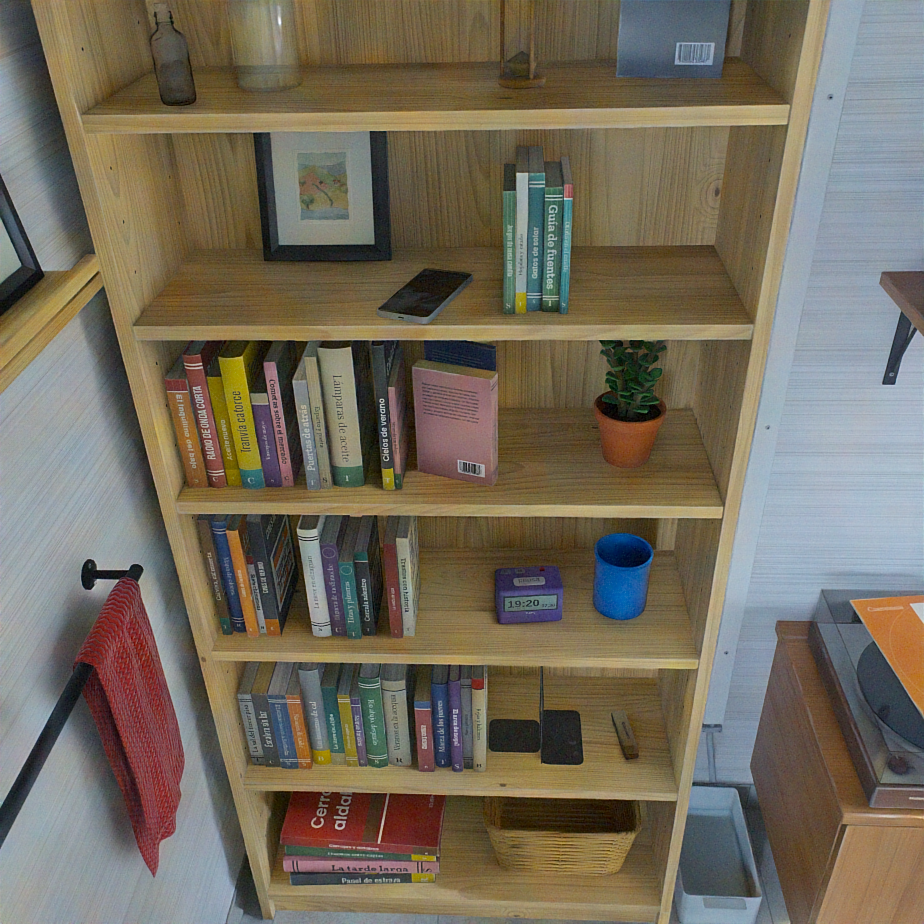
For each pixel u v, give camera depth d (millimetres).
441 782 1627
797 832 1649
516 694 1791
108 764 1257
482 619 1506
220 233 1360
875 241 1340
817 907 1548
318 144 1261
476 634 1477
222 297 1219
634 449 1318
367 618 1460
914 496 1580
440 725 1592
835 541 1640
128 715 1142
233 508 1302
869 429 1512
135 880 1352
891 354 1432
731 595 1680
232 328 1147
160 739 1244
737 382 1190
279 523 1469
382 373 1209
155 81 1154
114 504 1269
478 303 1183
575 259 1300
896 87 1226
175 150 1296
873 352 1436
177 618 1511
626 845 1750
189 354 1220
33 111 1053
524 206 1079
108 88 1085
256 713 1587
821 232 1336
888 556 1653
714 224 1317
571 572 1597
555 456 1374
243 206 1336
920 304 1263
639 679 1815
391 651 1451
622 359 1321
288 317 1162
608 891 1803
